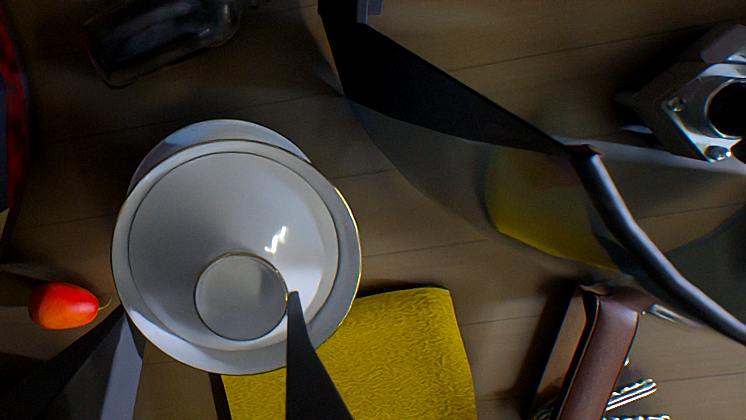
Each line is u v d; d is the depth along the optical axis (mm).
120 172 224
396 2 204
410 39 205
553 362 216
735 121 169
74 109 222
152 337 163
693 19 195
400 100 159
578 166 105
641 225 207
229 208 150
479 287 217
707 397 214
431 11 203
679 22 196
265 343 163
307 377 112
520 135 117
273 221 150
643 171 204
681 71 184
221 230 148
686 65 185
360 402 220
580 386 202
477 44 203
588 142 205
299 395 107
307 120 214
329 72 210
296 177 156
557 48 201
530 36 201
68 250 231
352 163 214
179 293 156
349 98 206
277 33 210
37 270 234
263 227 149
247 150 156
